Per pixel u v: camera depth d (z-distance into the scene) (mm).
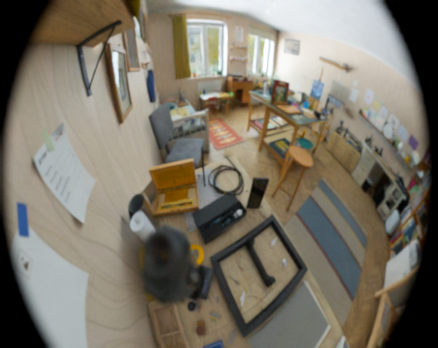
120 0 73
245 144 2266
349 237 898
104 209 230
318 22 1124
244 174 643
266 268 348
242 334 210
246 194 559
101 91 254
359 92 1209
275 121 2528
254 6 1616
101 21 88
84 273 94
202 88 3162
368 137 1235
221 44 2801
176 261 79
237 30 2534
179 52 2278
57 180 83
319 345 119
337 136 1865
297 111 1426
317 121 1374
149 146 1017
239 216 459
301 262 321
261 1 1341
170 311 258
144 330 181
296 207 1346
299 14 1258
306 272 307
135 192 493
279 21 2010
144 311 231
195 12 1898
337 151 1948
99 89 240
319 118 1497
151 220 387
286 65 3164
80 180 149
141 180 621
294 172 1764
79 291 68
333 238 971
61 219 80
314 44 1887
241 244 394
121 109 401
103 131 275
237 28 2495
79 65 118
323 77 2097
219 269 342
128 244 307
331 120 2211
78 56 105
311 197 1414
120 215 310
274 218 449
